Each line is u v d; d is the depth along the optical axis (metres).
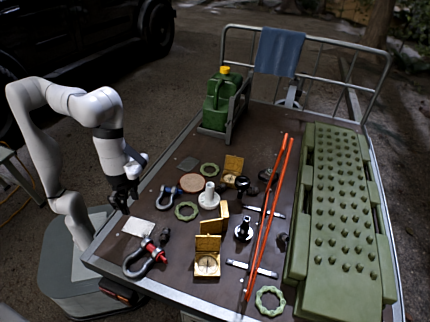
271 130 1.304
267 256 0.752
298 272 0.629
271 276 0.698
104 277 0.727
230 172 1.000
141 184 0.951
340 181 0.890
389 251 0.683
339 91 3.378
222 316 0.614
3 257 1.284
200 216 0.853
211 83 1.163
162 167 1.034
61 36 2.270
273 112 1.458
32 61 2.067
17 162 1.905
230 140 1.166
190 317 0.667
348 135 1.157
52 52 2.242
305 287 0.610
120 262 0.708
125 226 0.798
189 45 4.646
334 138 1.127
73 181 1.786
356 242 0.705
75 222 0.895
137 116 2.533
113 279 0.710
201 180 0.977
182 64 3.795
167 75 3.415
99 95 0.504
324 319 0.602
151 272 0.693
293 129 1.325
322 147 1.065
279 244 0.786
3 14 1.606
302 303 0.588
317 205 0.809
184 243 0.770
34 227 1.461
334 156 1.021
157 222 0.824
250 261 0.723
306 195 0.919
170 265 0.713
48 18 2.068
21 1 1.746
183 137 1.207
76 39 2.469
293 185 0.996
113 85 3.094
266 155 1.137
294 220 0.825
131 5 3.110
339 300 0.586
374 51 1.155
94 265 0.693
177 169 1.029
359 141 1.124
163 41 3.982
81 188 1.739
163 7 3.580
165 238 0.753
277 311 0.619
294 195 0.946
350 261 0.657
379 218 0.788
